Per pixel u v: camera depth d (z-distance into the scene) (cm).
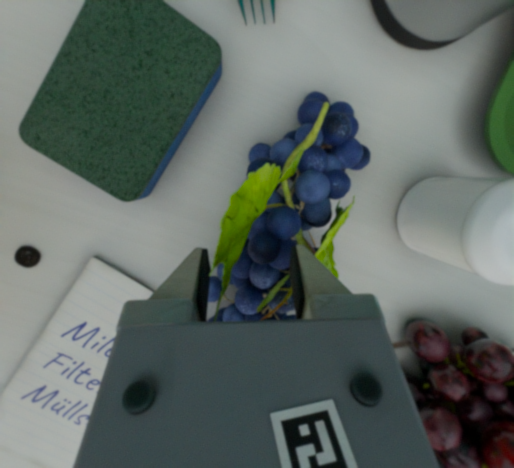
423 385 21.8
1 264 19.3
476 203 14.9
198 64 15.4
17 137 18.0
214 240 20.3
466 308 23.1
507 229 14.1
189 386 6.3
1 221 18.8
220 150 19.3
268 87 18.9
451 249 16.4
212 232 20.2
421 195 19.2
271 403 6.0
